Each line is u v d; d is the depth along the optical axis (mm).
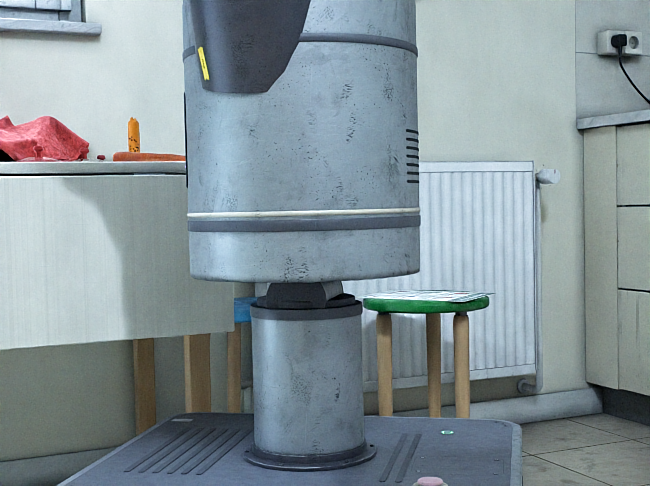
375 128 1298
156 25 2346
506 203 2634
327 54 1264
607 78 2915
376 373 2485
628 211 2717
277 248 1275
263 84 1263
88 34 2264
